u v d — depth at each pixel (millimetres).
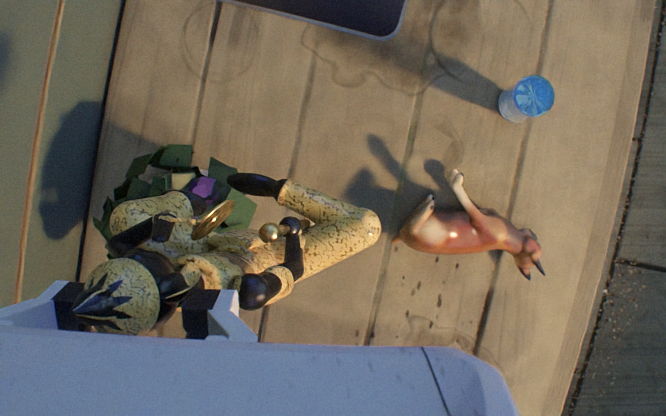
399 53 514
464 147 512
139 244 219
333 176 530
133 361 120
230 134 541
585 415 1364
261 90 535
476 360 124
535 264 478
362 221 248
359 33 517
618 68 487
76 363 118
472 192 513
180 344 129
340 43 521
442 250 492
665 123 1292
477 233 481
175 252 239
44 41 450
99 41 532
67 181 530
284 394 112
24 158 458
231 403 108
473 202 505
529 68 499
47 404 104
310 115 530
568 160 499
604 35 486
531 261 480
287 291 211
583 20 489
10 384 108
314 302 540
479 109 507
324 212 254
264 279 198
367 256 530
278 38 529
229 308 166
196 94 544
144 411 104
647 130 1300
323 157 530
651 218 1311
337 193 531
